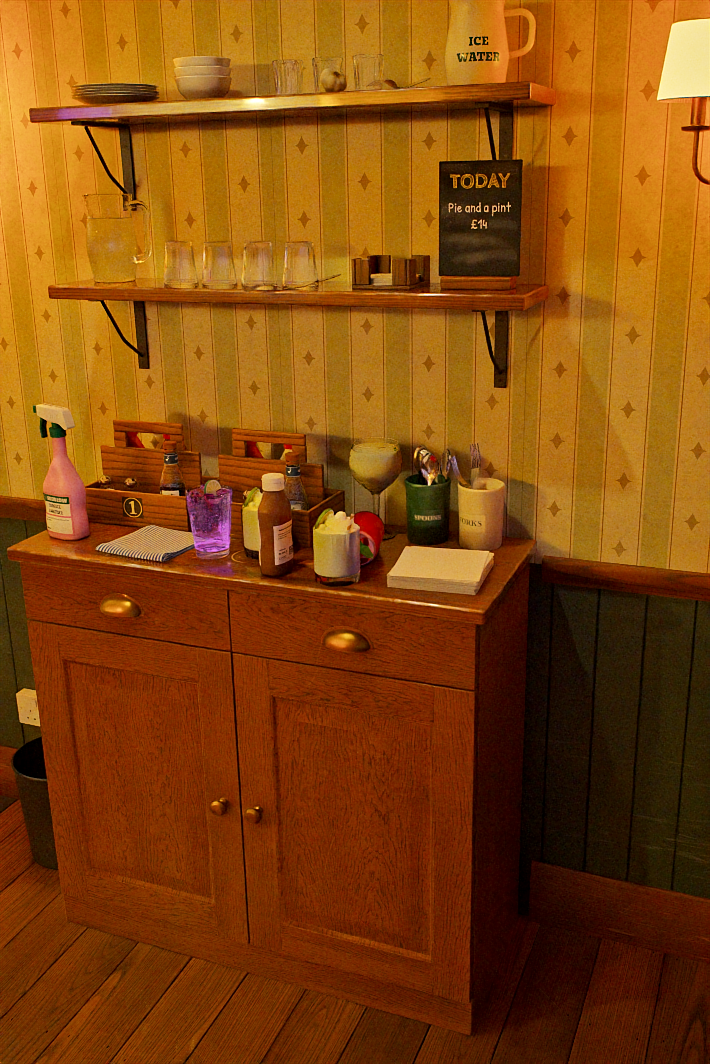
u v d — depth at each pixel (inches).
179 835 87.65
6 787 116.12
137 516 88.73
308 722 79.24
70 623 85.15
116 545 83.38
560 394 80.74
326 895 83.60
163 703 84.03
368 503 89.72
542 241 77.86
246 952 89.13
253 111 75.06
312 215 83.95
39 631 86.68
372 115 79.80
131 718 85.79
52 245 93.91
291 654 77.90
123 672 84.99
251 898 86.65
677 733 85.39
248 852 85.28
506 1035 82.69
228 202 86.33
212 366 91.46
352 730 77.95
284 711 79.95
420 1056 80.87
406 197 80.69
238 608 78.46
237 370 90.65
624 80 72.59
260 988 88.02
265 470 86.40
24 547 84.60
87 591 83.47
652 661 84.36
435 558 77.44
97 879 92.88
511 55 71.72
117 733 86.86
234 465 87.49
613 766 88.42
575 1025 83.51
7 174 93.47
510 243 74.92
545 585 85.87
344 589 74.54
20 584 107.39
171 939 92.07
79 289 84.91
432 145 78.79
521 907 96.28
